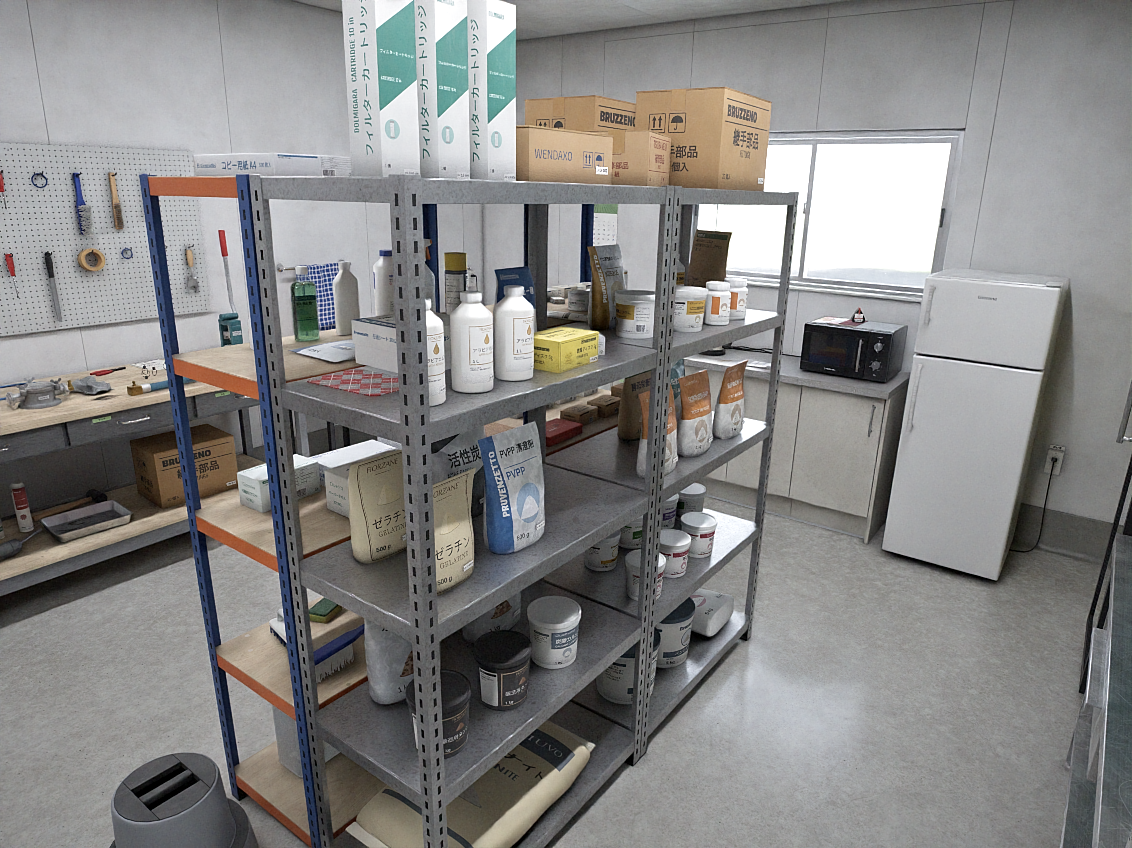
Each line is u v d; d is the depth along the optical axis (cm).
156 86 381.8
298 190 140.7
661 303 201.3
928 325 357.1
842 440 406.5
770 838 220.7
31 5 331.6
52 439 311.3
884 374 395.4
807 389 411.5
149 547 388.3
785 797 236.1
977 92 379.3
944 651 314.9
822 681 293.9
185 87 393.5
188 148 401.3
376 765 173.8
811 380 404.7
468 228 585.0
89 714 264.3
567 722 253.0
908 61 394.4
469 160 153.0
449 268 216.5
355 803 216.9
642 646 234.7
